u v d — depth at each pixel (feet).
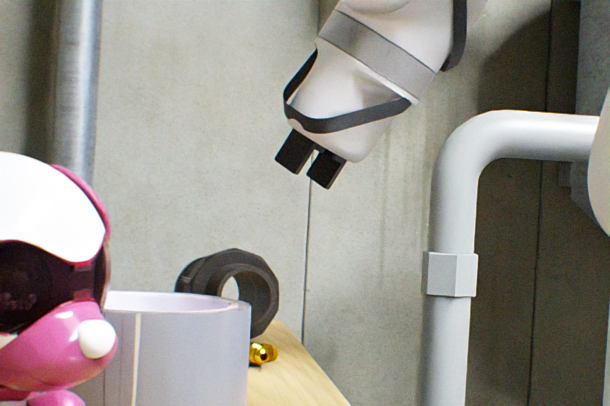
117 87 4.522
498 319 4.901
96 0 4.252
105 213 1.204
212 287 2.373
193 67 4.581
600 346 5.006
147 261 4.579
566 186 4.938
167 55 4.557
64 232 1.101
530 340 4.938
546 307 4.945
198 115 4.595
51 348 1.077
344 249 4.746
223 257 2.432
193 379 1.621
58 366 1.081
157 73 4.552
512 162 4.881
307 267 4.720
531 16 4.869
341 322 4.758
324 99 2.340
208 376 1.638
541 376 4.955
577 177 4.314
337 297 4.749
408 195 4.792
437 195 3.930
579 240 4.962
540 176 4.912
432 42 2.353
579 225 4.959
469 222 3.934
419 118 4.787
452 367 3.935
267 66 4.643
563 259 4.951
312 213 4.711
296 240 4.702
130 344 1.587
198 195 4.610
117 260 4.554
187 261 4.613
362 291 4.771
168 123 4.571
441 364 3.931
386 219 4.778
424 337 3.974
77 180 1.200
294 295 4.711
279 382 2.046
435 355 3.935
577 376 4.990
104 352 1.108
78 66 4.225
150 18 4.536
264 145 4.656
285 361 2.286
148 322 1.589
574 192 4.346
